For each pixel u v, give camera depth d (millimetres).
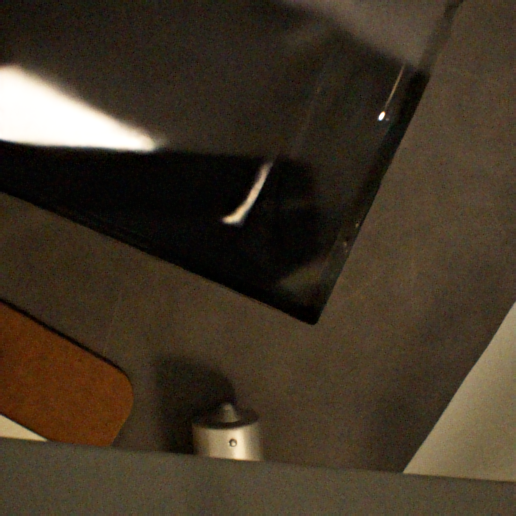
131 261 247
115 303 249
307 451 265
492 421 261
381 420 267
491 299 267
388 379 265
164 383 255
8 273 242
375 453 269
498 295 267
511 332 267
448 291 264
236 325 255
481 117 257
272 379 260
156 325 251
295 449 264
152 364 253
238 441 244
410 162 256
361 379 264
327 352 261
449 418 269
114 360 251
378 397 266
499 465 255
